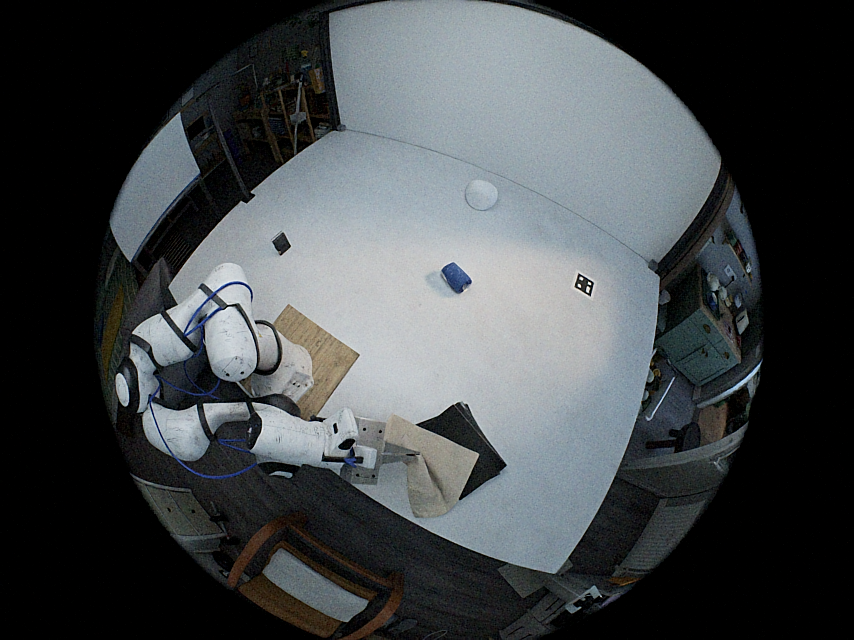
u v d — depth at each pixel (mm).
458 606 1022
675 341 1459
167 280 1101
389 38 716
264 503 1284
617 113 591
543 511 624
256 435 374
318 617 616
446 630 881
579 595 549
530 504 636
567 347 832
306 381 750
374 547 1231
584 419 736
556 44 469
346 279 914
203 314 433
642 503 1257
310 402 735
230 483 1304
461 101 923
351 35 722
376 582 880
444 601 1048
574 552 1166
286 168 1201
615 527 1208
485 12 444
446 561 1201
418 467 609
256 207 1079
